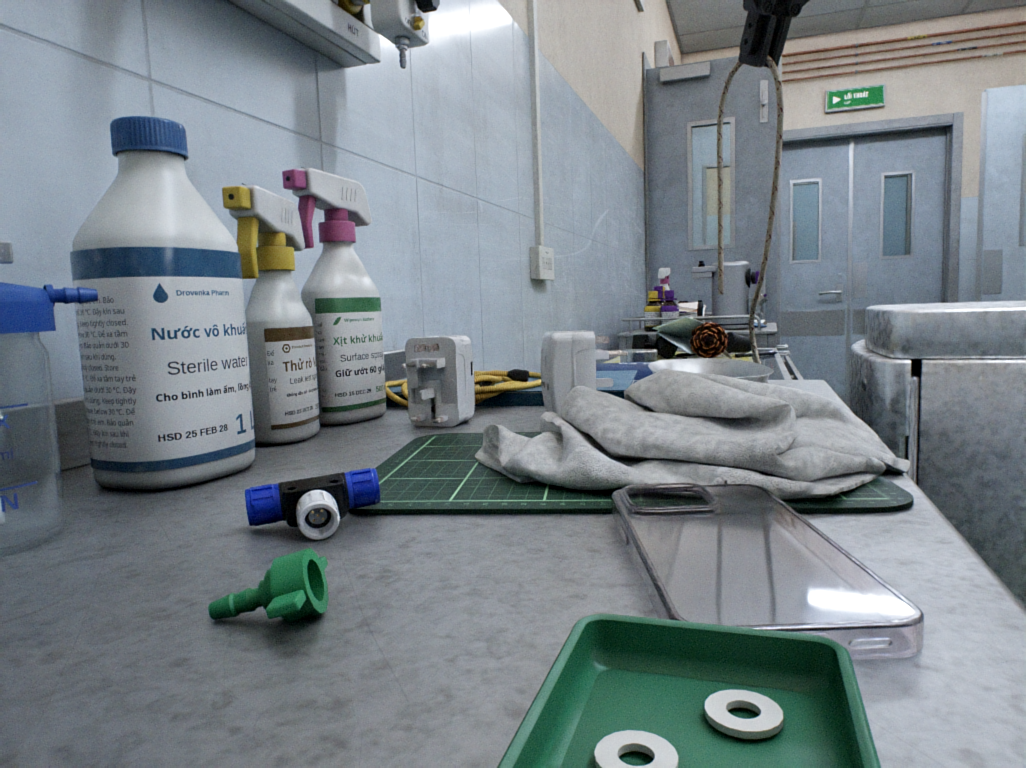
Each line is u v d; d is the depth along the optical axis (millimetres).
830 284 5041
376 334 692
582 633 196
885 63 4689
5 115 479
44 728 185
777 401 437
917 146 4779
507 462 417
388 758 168
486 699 191
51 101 510
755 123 3196
